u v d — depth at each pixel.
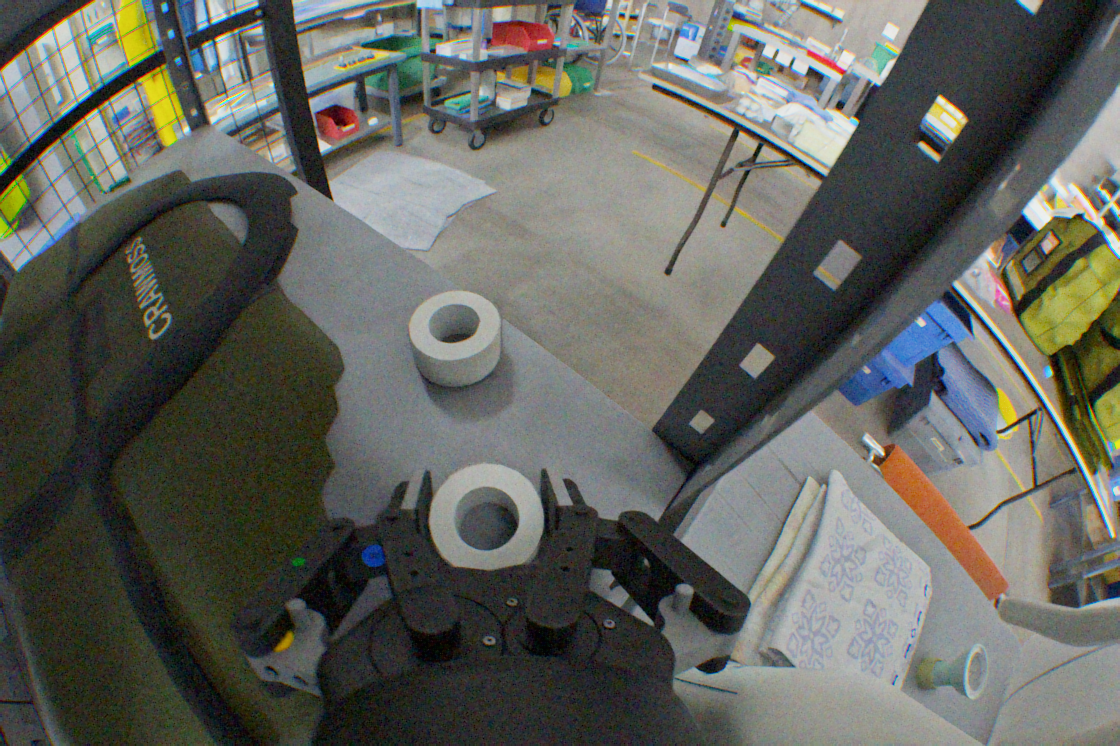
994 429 1.073
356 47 1.322
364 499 0.177
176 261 0.212
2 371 0.117
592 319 1.385
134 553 0.129
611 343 1.353
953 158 0.051
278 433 0.176
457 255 1.431
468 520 0.182
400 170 1.636
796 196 2.187
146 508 0.144
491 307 0.203
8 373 0.122
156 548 0.138
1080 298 0.541
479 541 0.179
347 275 0.231
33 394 0.137
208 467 0.161
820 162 0.827
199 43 0.237
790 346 0.125
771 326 0.125
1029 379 0.692
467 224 1.517
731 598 0.098
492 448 0.198
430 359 0.186
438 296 0.201
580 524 0.134
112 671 0.094
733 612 0.094
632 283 1.495
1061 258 0.574
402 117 1.941
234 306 0.202
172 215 0.235
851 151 0.069
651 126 2.260
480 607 0.094
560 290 1.422
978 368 1.882
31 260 0.167
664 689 0.057
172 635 0.119
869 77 1.513
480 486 0.164
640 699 0.050
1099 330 0.524
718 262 1.654
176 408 0.170
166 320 0.189
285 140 1.762
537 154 1.847
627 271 1.521
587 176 1.803
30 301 0.159
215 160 0.288
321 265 0.232
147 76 0.596
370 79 1.868
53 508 0.119
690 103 0.931
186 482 0.155
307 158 0.590
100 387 0.161
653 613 0.122
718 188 1.985
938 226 0.065
